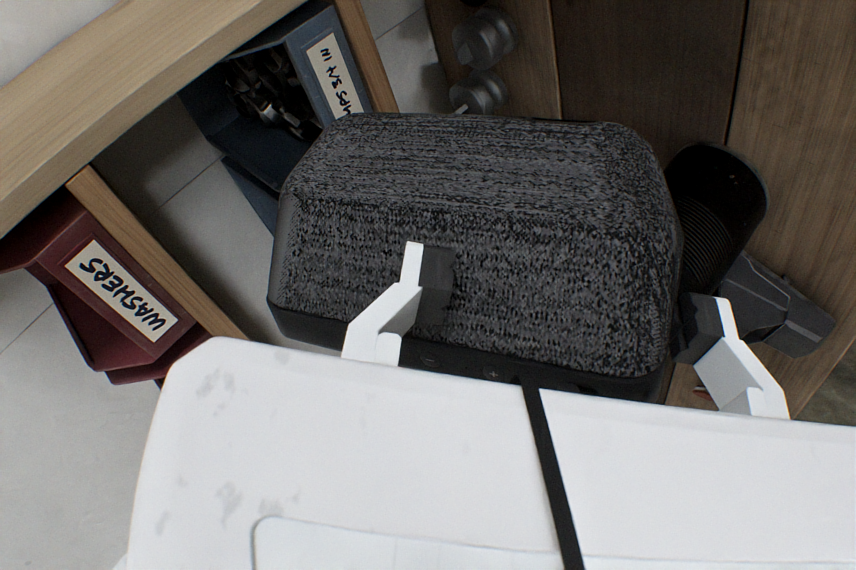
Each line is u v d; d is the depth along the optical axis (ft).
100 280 1.031
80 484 1.904
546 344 0.547
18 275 1.420
